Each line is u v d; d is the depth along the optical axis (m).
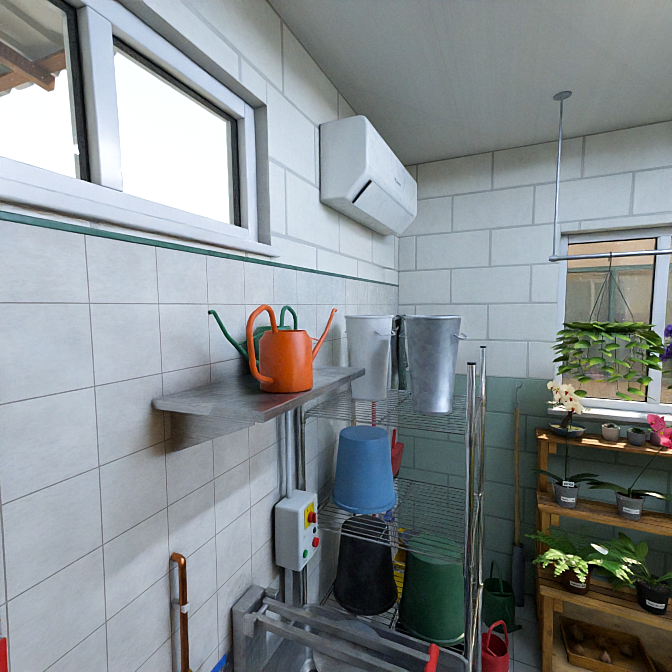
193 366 0.941
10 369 0.602
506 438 2.452
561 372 1.757
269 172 1.222
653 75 1.629
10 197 0.586
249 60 1.124
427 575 1.399
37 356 0.635
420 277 2.587
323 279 1.578
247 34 1.113
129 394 0.786
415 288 2.606
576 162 2.191
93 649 0.740
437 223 2.515
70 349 0.680
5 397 0.598
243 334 1.114
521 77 1.611
